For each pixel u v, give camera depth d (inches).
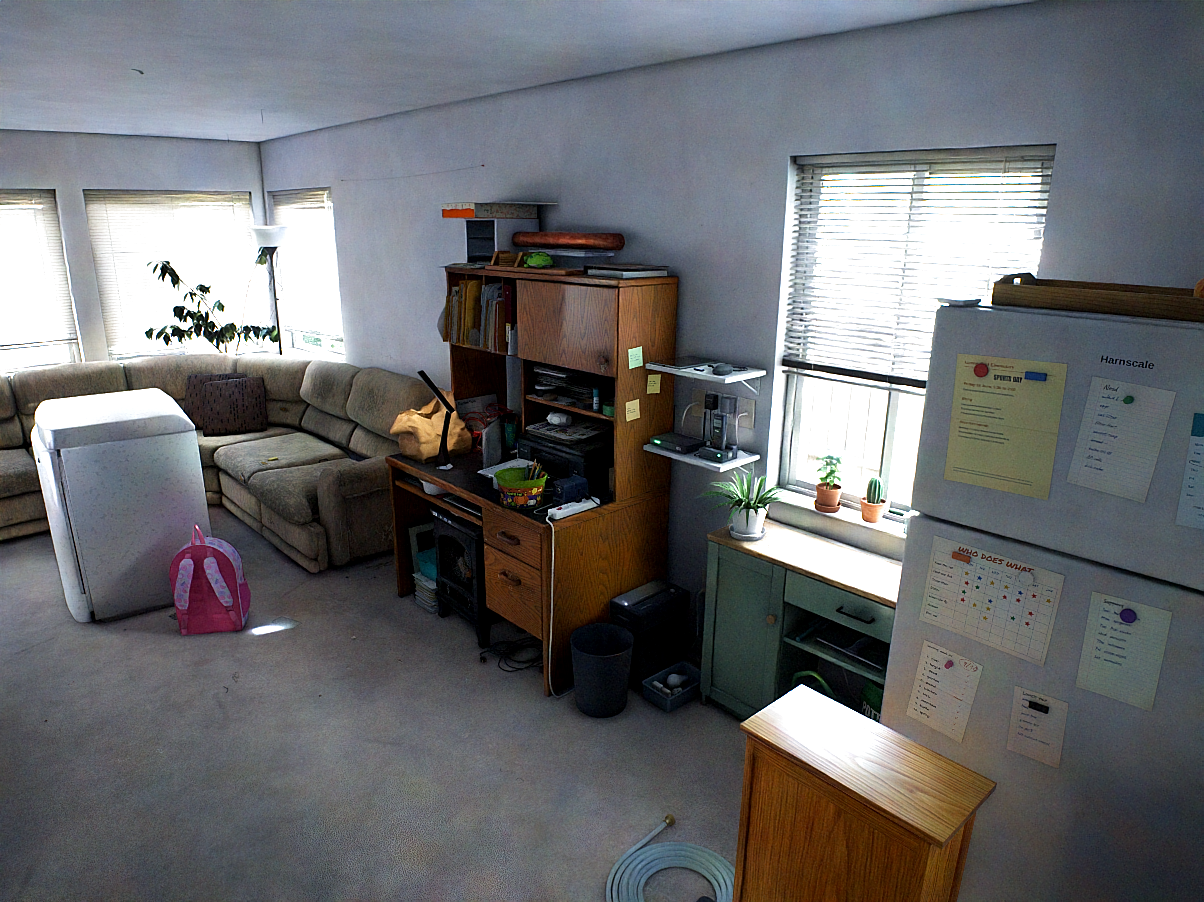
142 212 214.26
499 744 110.52
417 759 107.09
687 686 124.77
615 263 131.65
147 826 93.55
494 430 138.80
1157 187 74.72
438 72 124.20
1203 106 70.64
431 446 141.07
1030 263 89.39
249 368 213.70
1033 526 61.87
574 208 136.28
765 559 104.69
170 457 140.88
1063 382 58.13
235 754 107.18
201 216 225.36
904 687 73.41
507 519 120.03
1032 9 79.39
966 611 67.37
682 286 121.98
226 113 168.85
